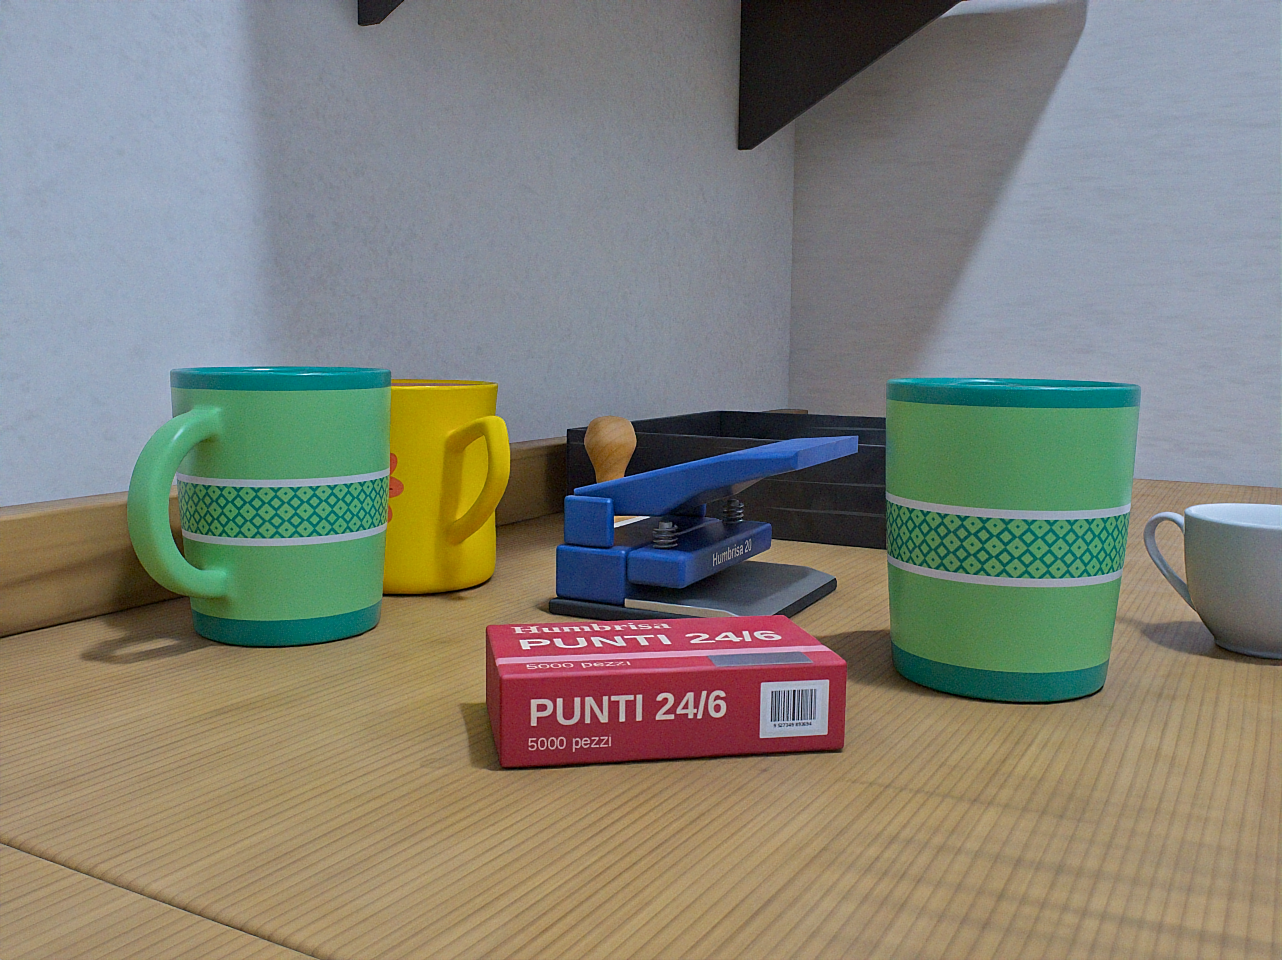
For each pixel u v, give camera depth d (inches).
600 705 13.77
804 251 49.56
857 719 15.67
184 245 23.23
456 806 12.64
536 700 13.63
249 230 24.62
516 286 32.95
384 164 28.01
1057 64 44.02
